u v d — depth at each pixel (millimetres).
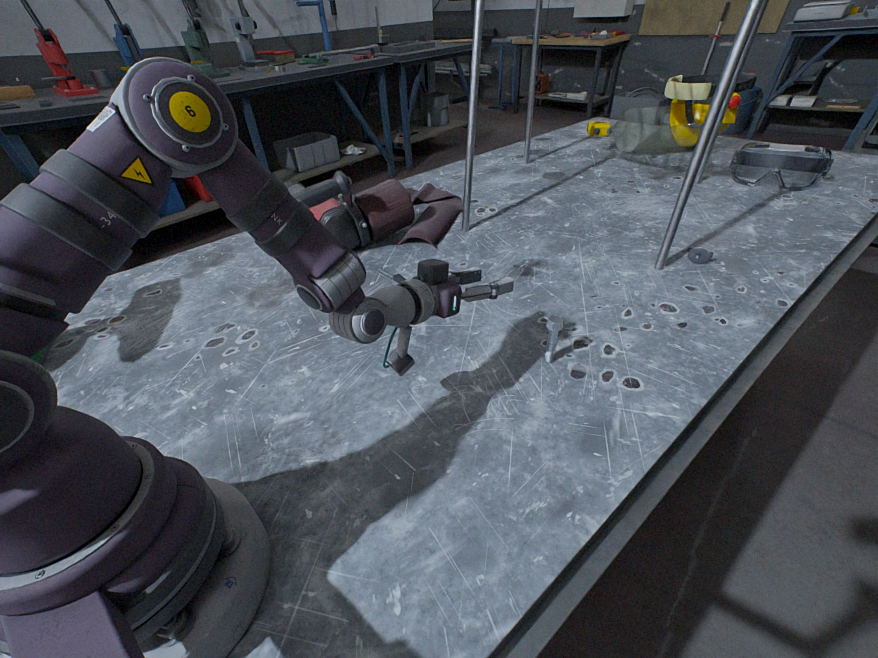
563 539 394
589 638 997
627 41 4539
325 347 626
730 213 919
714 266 754
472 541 397
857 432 1410
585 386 543
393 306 387
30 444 225
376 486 446
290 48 3171
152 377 592
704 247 808
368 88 3674
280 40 3100
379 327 371
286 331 661
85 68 2437
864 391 1544
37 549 237
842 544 1142
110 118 230
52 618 251
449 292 424
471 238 878
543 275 754
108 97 2097
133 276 819
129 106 229
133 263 2570
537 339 619
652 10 4262
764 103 3651
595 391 536
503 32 5378
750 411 1492
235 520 373
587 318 653
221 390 566
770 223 873
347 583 373
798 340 1769
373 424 511
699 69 4252
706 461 1346
